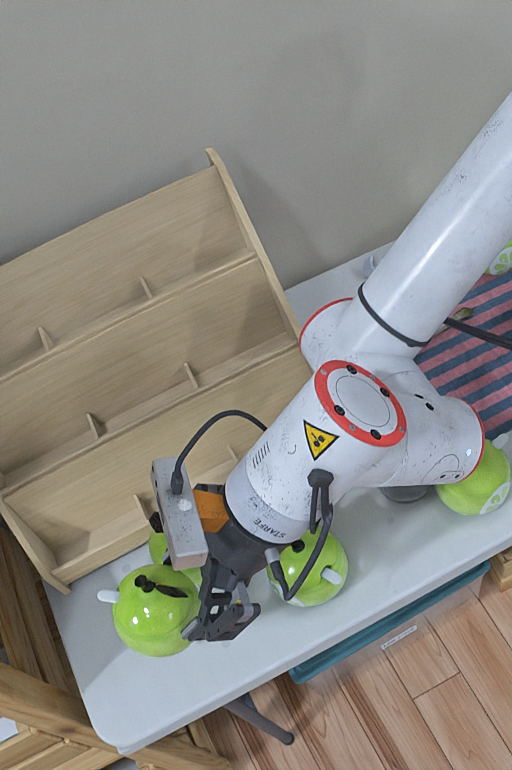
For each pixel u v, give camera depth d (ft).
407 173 3.392
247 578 2.065
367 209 3.454
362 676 5.009
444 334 3.289
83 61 2.208
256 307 2.783
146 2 2.152
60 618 2.783
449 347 3.252
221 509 1.913
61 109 2.306
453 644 5.068
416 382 2.041
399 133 3.171
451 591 4.432
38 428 2.656
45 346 2.516
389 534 2.854
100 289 2.608
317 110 2.863
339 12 2.538
